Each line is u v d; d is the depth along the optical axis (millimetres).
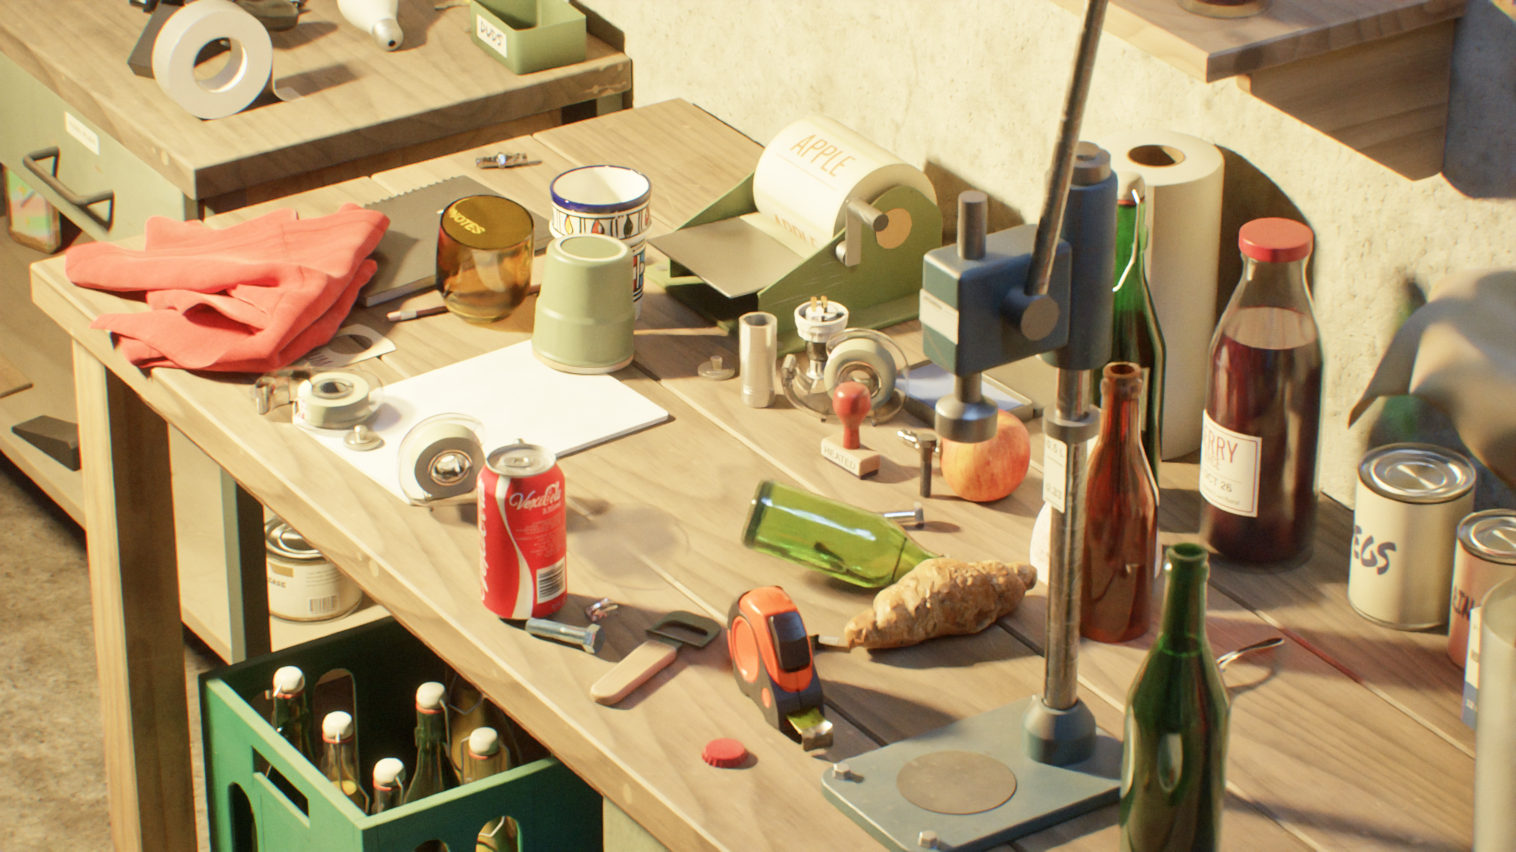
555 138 3903
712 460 3362
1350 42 2990
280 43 4099
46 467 4512
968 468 3271
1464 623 3069
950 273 2729
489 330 3559
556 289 3461
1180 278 3294
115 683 3823
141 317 3527
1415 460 3146
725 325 3556
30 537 4996
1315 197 3255
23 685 4703
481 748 3727
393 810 3647
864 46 3729
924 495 3308
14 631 4806
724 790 2942
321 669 3909
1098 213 2762
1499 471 2627
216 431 3417
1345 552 3238
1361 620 3149
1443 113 3092
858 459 3327
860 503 3302
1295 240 3113
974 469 3270
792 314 3543
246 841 3939
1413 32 3042
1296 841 2888
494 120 4010
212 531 4393
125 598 3766
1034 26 3507
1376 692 3063
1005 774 2937
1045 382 3476
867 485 3327
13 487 5103
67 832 4444
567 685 3063
